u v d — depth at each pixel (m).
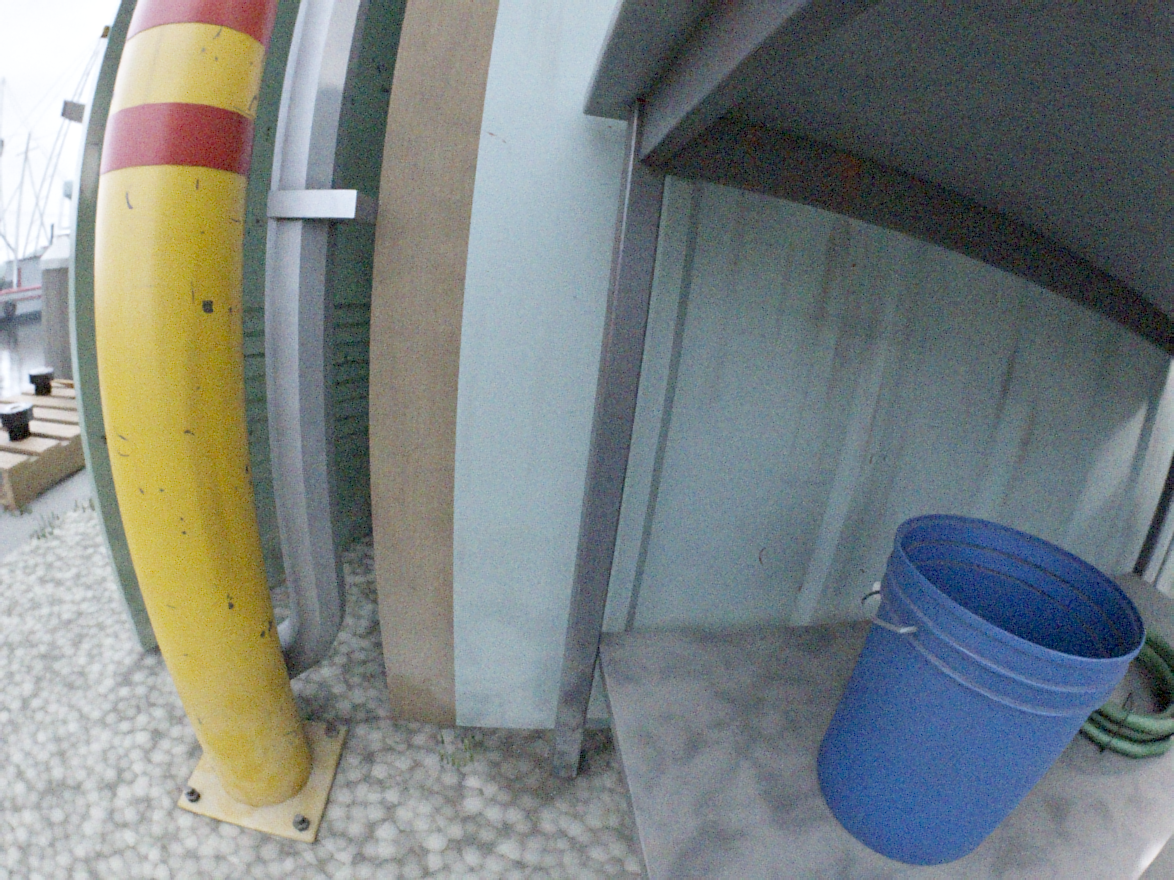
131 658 0.622
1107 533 0.778
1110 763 0.302
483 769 0.612
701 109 0.257
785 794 0.363
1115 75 0.124
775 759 0.403
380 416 0.537
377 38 0.798
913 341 0.580
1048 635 0.331
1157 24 0.063
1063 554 0.336
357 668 0.759
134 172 0.260
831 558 0.638
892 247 0.530
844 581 0.681
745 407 0.580
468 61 0.436
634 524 0.585
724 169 0.416
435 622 0.623
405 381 0.529
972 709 0.243
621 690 0.487
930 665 0.274
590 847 0.511
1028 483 0.684
